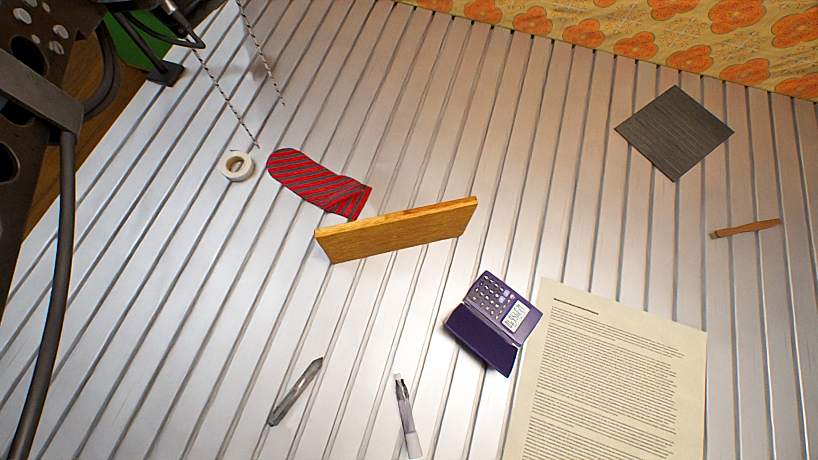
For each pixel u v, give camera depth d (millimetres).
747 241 682
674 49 803
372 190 704
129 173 714
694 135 768
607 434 554
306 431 546
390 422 554
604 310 626
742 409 572
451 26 880
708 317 626
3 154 148
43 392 122
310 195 693
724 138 767
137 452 531
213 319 606
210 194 692
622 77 829
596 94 808
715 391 581
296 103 779
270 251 652
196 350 586
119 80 225
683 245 675
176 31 349
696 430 559
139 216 672
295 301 619
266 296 621
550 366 589
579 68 836
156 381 567
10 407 549
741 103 808
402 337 601
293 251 653
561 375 584
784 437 558
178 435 540
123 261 639
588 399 572
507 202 701
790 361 601
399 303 622
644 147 753
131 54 1740
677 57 818
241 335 608
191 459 529
